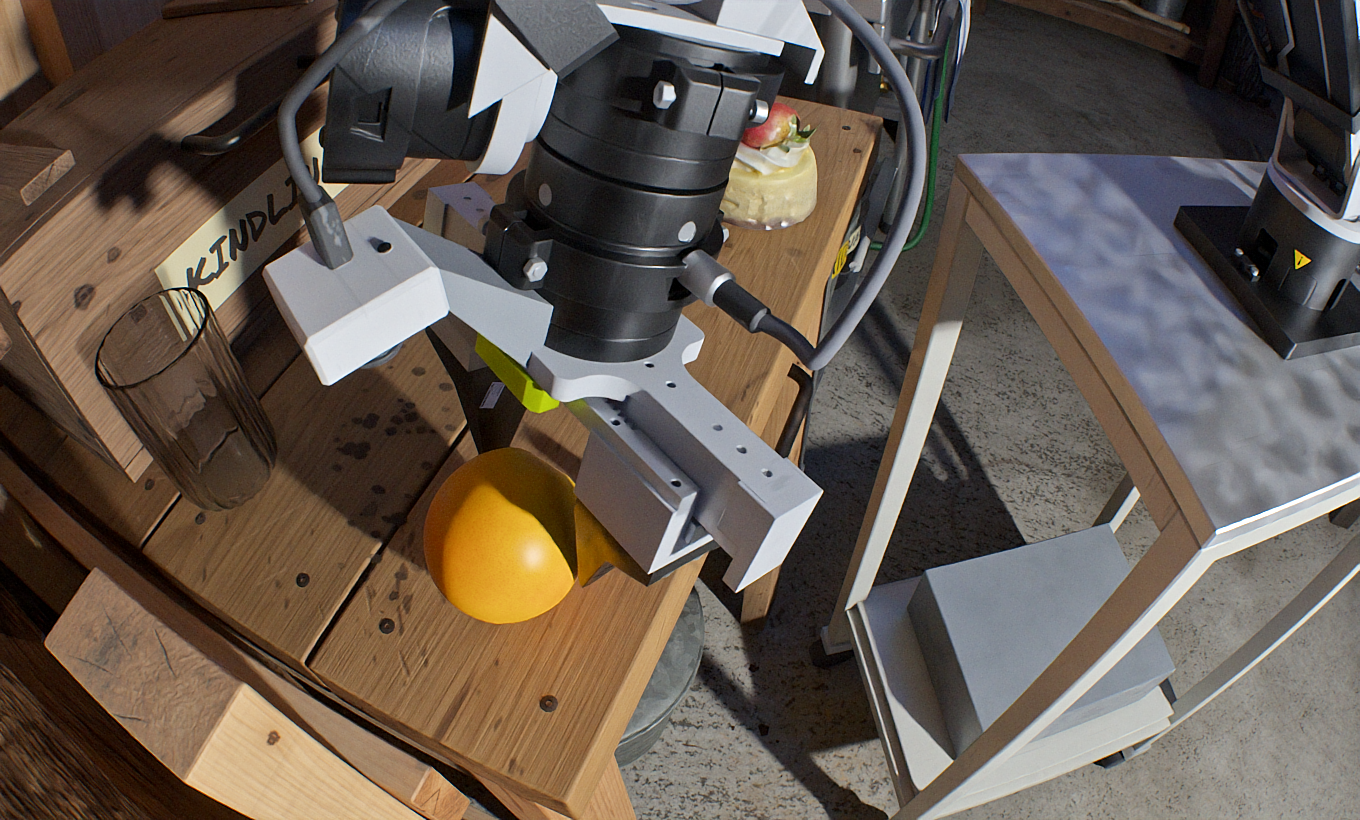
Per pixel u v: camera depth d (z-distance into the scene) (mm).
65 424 365
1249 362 373
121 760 222
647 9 169
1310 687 991
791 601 1208
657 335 232
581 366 225
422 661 300
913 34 1437
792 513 206
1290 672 1020
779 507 203
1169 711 817
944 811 788
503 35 145
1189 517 321
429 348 422
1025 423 1433
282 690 304
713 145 192
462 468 291
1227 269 416
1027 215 463
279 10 401
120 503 352
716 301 207
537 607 285
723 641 1166
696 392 231
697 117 171
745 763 1035
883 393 1493
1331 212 339
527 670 298
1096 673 431
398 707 286
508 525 271
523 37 147
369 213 184
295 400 399
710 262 209
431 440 378
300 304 164
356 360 170
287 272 171
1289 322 376
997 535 1270
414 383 404
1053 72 2590
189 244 359
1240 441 335
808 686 1111
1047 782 972
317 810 235
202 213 361
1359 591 1099
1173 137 2298
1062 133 2239
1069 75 2585
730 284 206
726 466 209
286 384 407
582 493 243
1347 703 951
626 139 185
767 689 1111
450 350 282
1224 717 991
